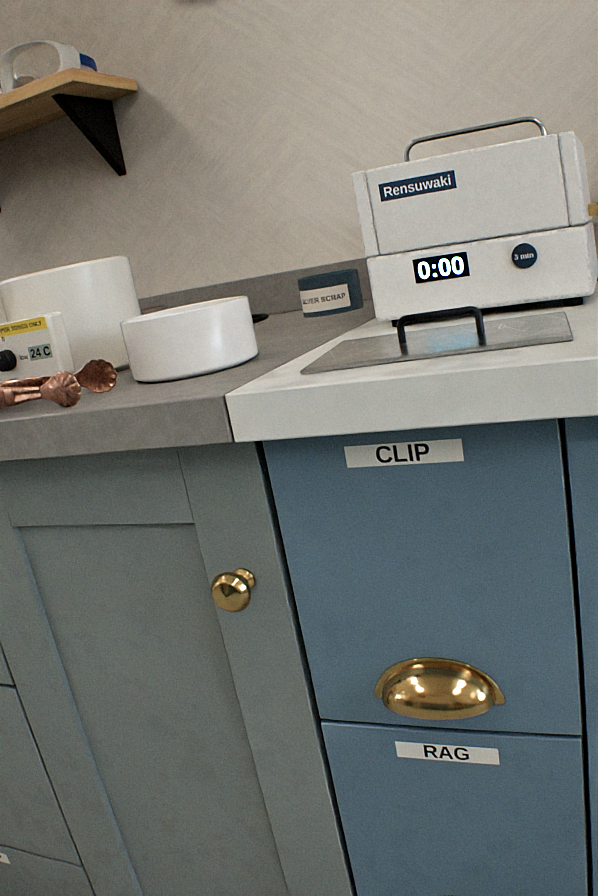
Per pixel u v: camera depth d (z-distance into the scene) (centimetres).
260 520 59.7
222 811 73.6
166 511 63.0
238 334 65.0
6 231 131.7
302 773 66.7
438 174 65.3
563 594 52.1
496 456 51.0
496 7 91.7
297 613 62.7
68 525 68.9
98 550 68.5
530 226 63.9
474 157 63.8
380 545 56.4
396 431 53.1
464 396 46.8
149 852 80.4
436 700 55.9
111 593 69.6
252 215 113.5
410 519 54.8
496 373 45.6
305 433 51.8
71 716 76.4
